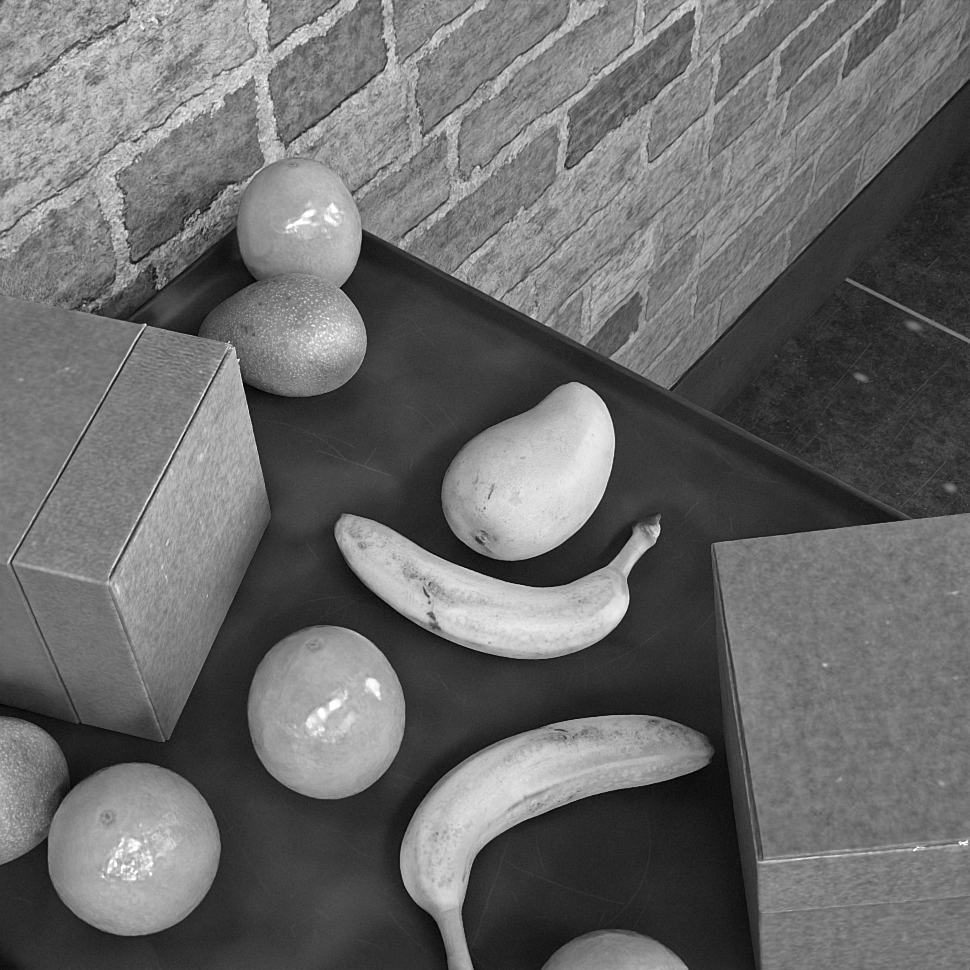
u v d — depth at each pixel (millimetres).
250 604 854
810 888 605
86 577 691
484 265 1297
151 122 903
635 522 863
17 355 770
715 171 1578
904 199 2114
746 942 737
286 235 925
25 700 802
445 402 936
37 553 699
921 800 591
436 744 801
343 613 849
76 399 752
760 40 1507
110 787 695
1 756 729
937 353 2006
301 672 728
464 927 744
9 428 742
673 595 852
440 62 1102
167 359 767
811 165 1785
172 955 739
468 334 968
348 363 901
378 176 1111
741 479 898
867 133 1881
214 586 816
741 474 900
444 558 869
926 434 1928
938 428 1934
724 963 731
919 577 649
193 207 969
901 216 2142
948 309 2051
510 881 757
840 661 631
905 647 630
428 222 1194
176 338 775
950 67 2005
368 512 889
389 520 885
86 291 930
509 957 735
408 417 930
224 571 825
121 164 900
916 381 1979
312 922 747
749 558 666
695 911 746
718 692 816
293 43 967
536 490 821
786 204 1784
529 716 810
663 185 1497
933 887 607
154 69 884
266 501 866
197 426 746
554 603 811
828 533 668
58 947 742
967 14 1953
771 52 1541
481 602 809
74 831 687
